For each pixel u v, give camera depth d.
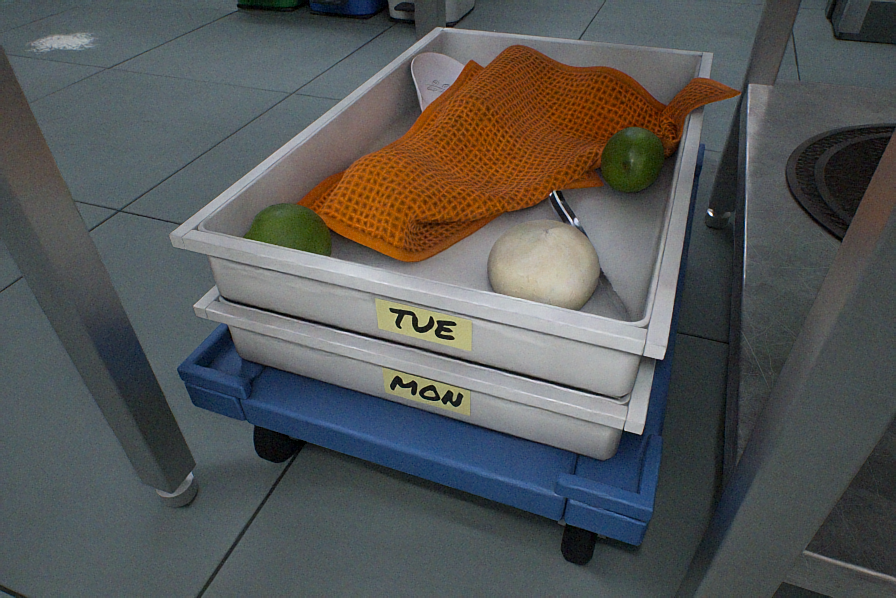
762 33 0.807
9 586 0.568
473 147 0.652
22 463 0.672
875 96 0.807
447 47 0.869
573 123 0.740
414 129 0.751
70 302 0.443
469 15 1.953
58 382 0.764
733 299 0.535
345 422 0.516
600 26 1.841
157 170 1.188
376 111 0.721
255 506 0.627
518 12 1.968
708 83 0.670
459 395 0.483
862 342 0.241
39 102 1.462
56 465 0.669
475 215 0.587
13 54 1.738
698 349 0.788
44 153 0.400
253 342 0.540
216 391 0.547
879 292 0.227
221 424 0.709
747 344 0.457
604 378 0.421
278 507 0.626
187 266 0.946
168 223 1.042
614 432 0.450
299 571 0.574
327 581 0.567
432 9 0.941
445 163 0.627
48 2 2.166
